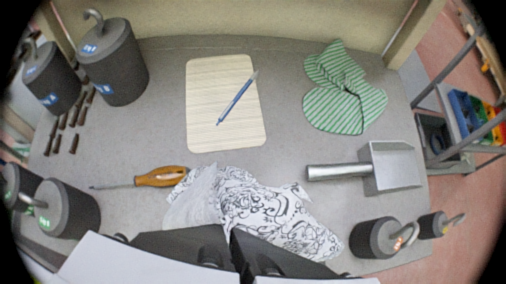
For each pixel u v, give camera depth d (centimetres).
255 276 5.9
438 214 31.5
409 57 162.5
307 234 14.5
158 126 39.7
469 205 118.5
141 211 34.1
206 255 7.3
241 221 12.7
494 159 94.0
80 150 36.4
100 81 32.3
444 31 208.2
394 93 48.0
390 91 48.0
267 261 7.8
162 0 38.4
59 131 37.3
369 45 49.9
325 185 38.5
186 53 46.4
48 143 34.8
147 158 37.4
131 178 35.9
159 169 34.0
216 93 42.6
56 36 35.1
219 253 7.3
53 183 23.4
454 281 95.9
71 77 36.3
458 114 76.3
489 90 182.0
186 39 48.0
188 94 42.0
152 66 44.6
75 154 36.0
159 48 46.6
